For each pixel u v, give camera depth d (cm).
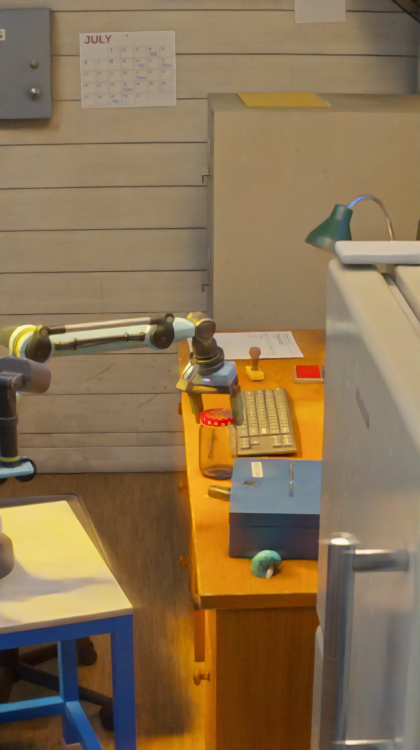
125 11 432.8
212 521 266.8
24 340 254.6
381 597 118.3
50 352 256.1
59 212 452.5
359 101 401.9
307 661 247.0
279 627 244.4
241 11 434.8
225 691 248.1
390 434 113.5
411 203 391.4
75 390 472.5
